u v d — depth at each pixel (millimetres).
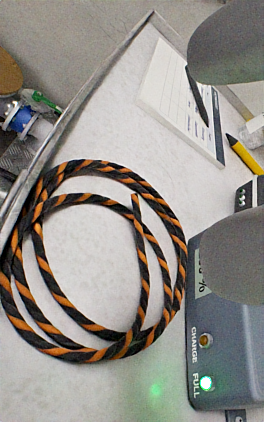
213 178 366
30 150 988
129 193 227
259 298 58
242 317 191
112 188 212
